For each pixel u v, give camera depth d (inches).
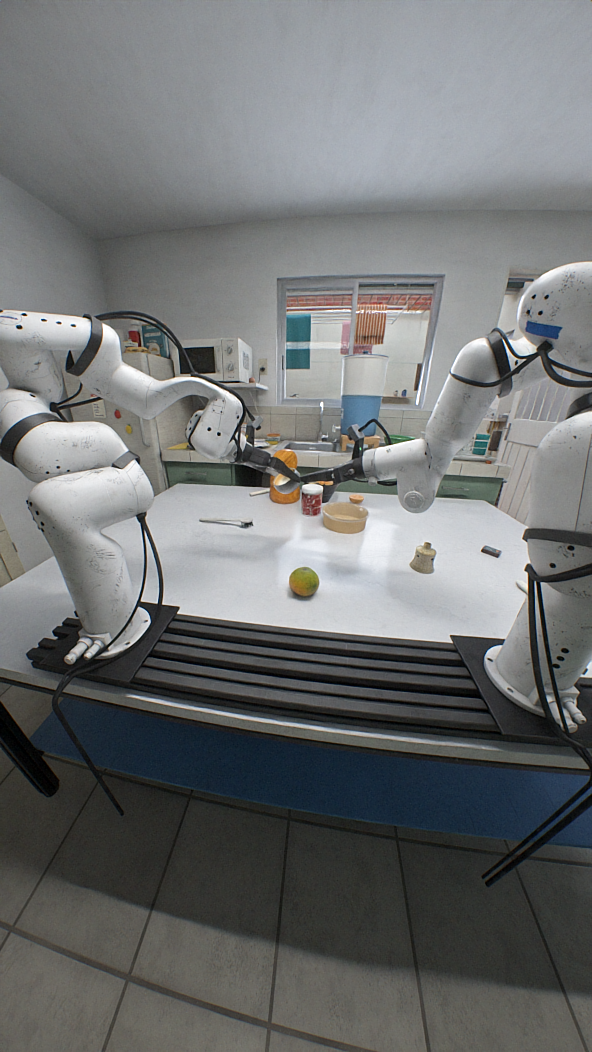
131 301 73.63
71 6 24.46
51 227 56.27
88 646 16.92
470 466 55.26
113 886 24.30
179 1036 17.34
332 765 27.95
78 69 30.38
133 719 31.81
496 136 38.67
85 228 63.20
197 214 59.95
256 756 28.69
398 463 21.37
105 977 19.51
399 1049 16.94
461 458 58.04
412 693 15.74
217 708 16.31
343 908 23.51
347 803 24.93
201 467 66.12
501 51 27.99
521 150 40.58
